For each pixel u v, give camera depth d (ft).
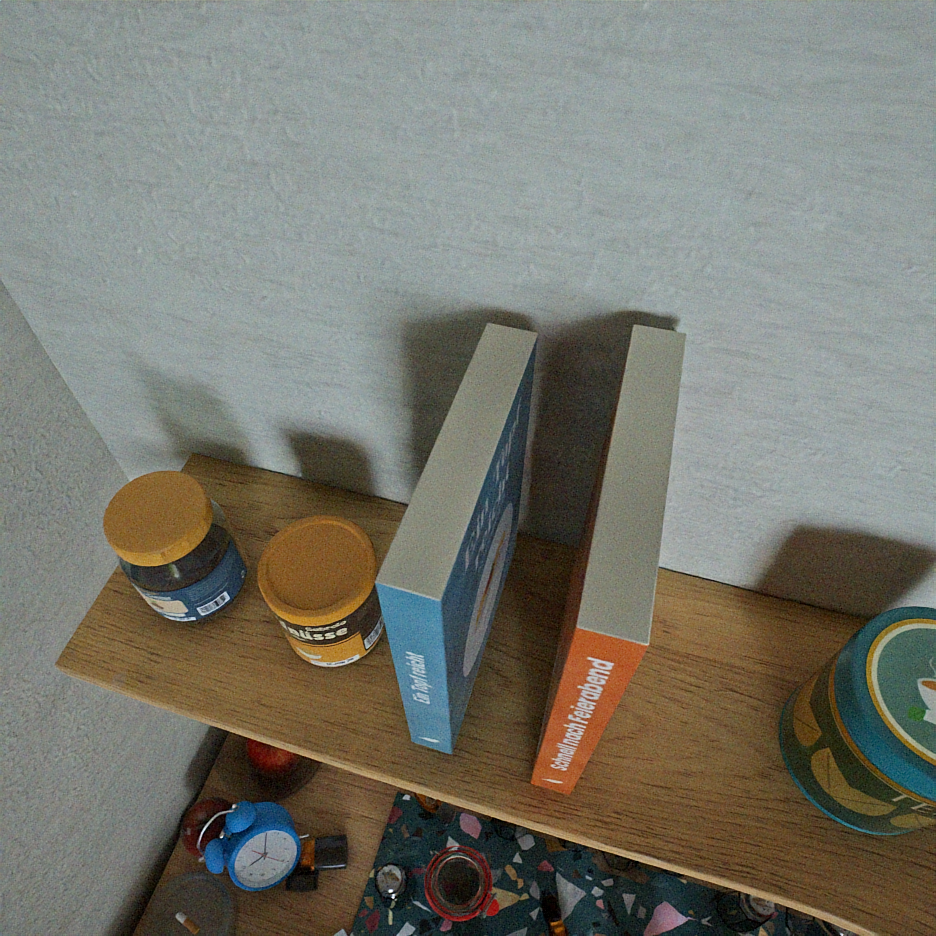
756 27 0.798
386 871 2.662
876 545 1.446
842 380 1.151
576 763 1.240
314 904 2.881
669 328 1.172
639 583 0.850
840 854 1.352
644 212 1.023
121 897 2.766
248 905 2.878
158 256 1.397
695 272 1.076
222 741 3.390
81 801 2.364
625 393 1.039
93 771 2.397
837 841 1.365
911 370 1.095
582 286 1.156
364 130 1.051
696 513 1.538
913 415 1.162
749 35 0.806
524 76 0.921
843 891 1.315
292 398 1.643
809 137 0.874
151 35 1.024
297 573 1.433
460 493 0.991
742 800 1.415
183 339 1.587
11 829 2.066
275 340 1.495
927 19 0.755
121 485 2.223
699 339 1.171
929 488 1.278
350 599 1.392
